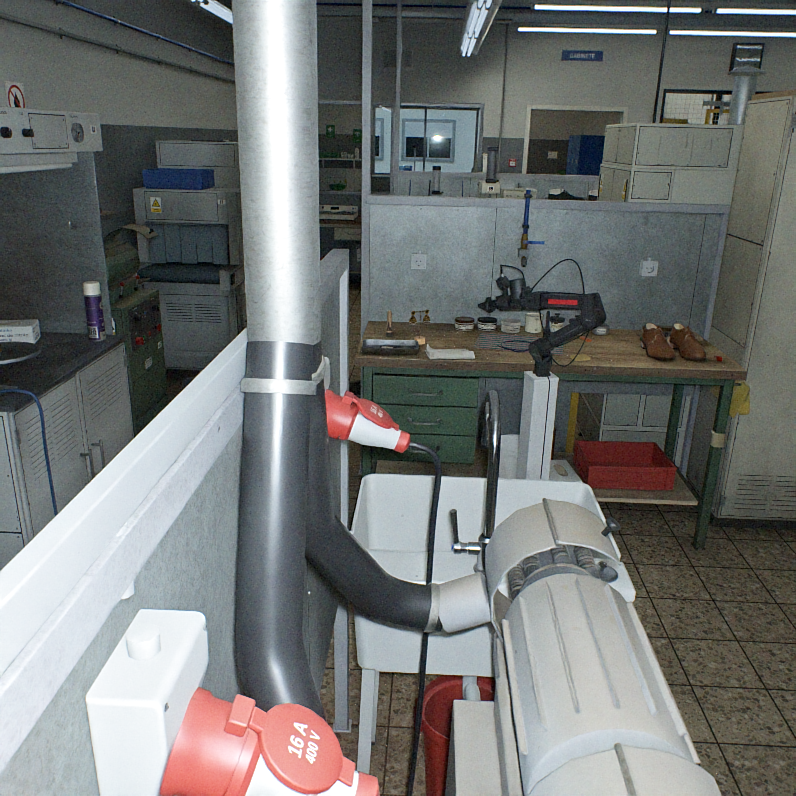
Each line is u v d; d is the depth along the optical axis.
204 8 5.454
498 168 8.609
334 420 1.209
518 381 3.760
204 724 0.542
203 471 0.671
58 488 2.651
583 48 8.183
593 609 0.962
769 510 3.405
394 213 3.509
